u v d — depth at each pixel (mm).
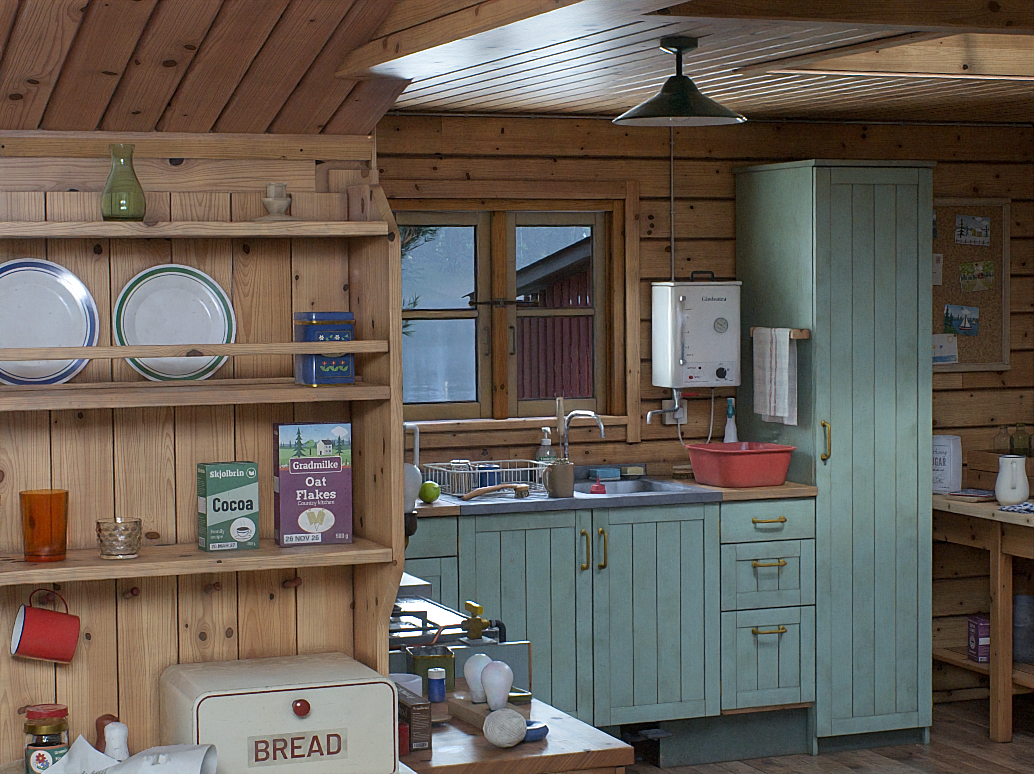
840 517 7031
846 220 6987
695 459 7083
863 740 7144
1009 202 7867
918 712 7171
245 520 3194
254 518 3201
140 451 3250
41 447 3195
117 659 3258
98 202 3209
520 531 6618
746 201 7383
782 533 6950
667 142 7373
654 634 6803
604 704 6745
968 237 7819
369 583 3304
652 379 7341
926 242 7097
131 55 2965
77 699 3232
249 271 3299
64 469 3209
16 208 3165
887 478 7090
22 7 2762
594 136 7272
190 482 3280
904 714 7152
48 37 2848
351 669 3214
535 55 5288
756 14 3578
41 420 3193
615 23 4619
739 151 7476
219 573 3304
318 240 3337
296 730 3104
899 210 7059
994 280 7869
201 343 3253
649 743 7258
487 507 6547
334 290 3350
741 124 7474
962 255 7818
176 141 3261
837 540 7031
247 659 3306
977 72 5871
